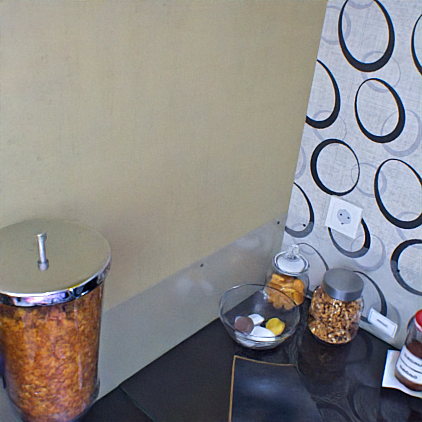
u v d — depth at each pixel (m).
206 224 1.163
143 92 0.866
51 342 0.698
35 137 0.747
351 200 1.288
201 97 0.978
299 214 1.412
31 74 0.703
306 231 1.415
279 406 1.131
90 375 0.804
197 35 0.905
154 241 1.048
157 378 1.184
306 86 1.242
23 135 0.732
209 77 0.972
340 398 1.180
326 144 1.284
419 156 1.136
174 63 0.891
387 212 1.232
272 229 1.409
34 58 0.697
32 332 0.680
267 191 1.306
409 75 1.095
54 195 0.815
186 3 0.857
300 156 1.348
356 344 1.337
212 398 1.149
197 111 0.986
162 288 1.136
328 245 1.380
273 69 1.114
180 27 0.868
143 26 0.811
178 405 1.125
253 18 0.998
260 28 1.025
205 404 1.134
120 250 0.983
